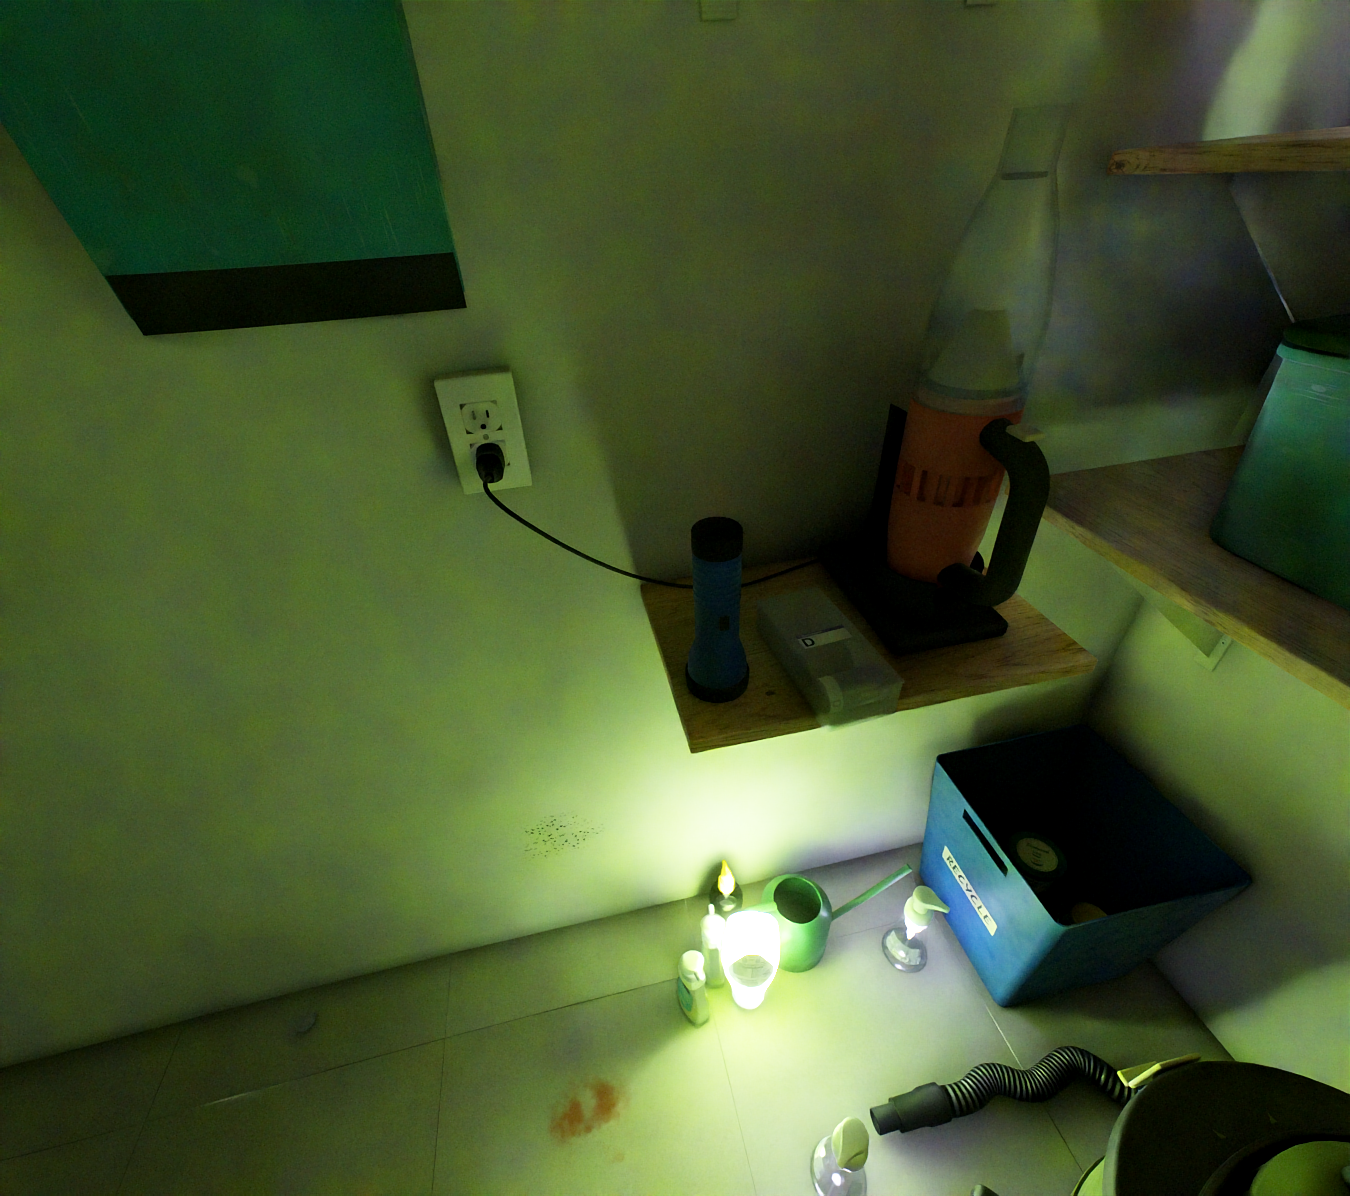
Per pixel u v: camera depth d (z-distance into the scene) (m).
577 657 0.800
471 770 0.879
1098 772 1.074
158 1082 1.014
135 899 0.886
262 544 0.627
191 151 0.401
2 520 0.566
